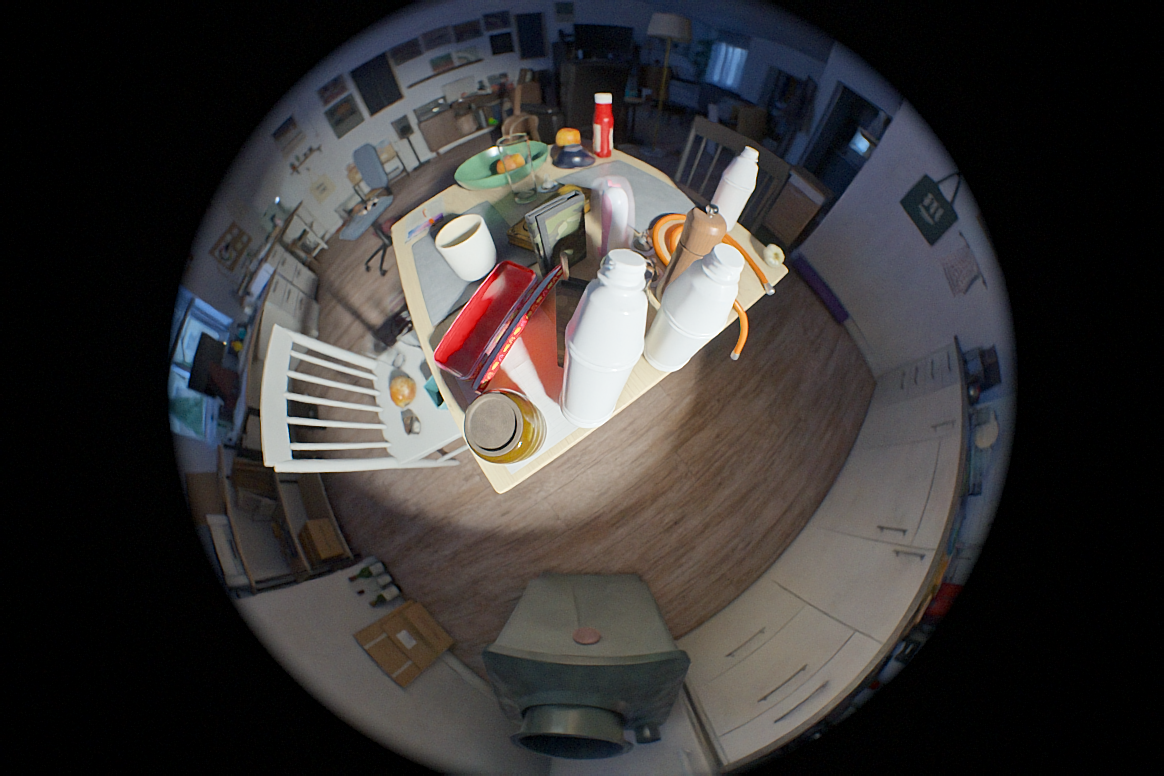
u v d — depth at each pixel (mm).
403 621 560
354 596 469
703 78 1923
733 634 527
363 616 415
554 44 935
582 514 937
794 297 1231
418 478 964
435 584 803
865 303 926
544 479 977
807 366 1100
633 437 1022
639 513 934
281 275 761
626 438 1021
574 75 723
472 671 598
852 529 515
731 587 799
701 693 289
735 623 584
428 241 405
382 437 1014
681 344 232
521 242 364
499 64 1065
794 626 354
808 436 993
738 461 980
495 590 820
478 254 304
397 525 886
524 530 915
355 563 769
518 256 376
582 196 255
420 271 380
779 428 1013
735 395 1063
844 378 1077
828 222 861
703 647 548
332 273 1439
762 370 1095
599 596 674
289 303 847
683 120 2295
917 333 560
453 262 298
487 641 708
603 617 520
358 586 545
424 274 377
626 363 185
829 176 1832
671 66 1666
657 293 345
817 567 528
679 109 1762
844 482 783
